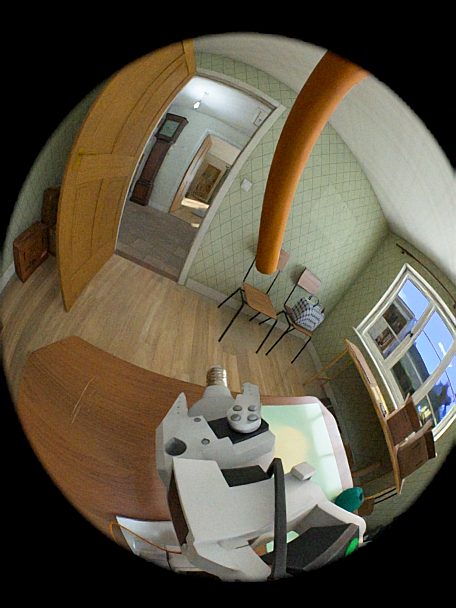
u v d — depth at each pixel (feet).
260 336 6.363
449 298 1.646
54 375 0.320
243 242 5.015
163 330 3.858
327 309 7.530
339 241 5.279
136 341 3.131
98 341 2.408
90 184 1.422
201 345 4.333
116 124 0.896
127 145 1.767
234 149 11.750
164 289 4.884
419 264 3.272
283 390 4.924
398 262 4.388
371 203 4.191
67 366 0.428
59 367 0.375
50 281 1.800
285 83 1.499
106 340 2.577
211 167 20.735
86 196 1.486
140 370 0.786
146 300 4.104
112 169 1.851
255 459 0.187
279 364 5.806
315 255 5.589
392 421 2.273
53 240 1.829
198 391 0.943
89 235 2.261
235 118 5.366
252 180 3.826
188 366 3.626
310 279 5.864
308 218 4.682
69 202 1.039
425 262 2.943
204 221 4.367
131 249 5.054
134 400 0.643
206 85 2.438
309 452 0.964
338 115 1.766
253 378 4.595
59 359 0.397
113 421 0.480
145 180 7.526
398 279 4.560
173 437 0.198
